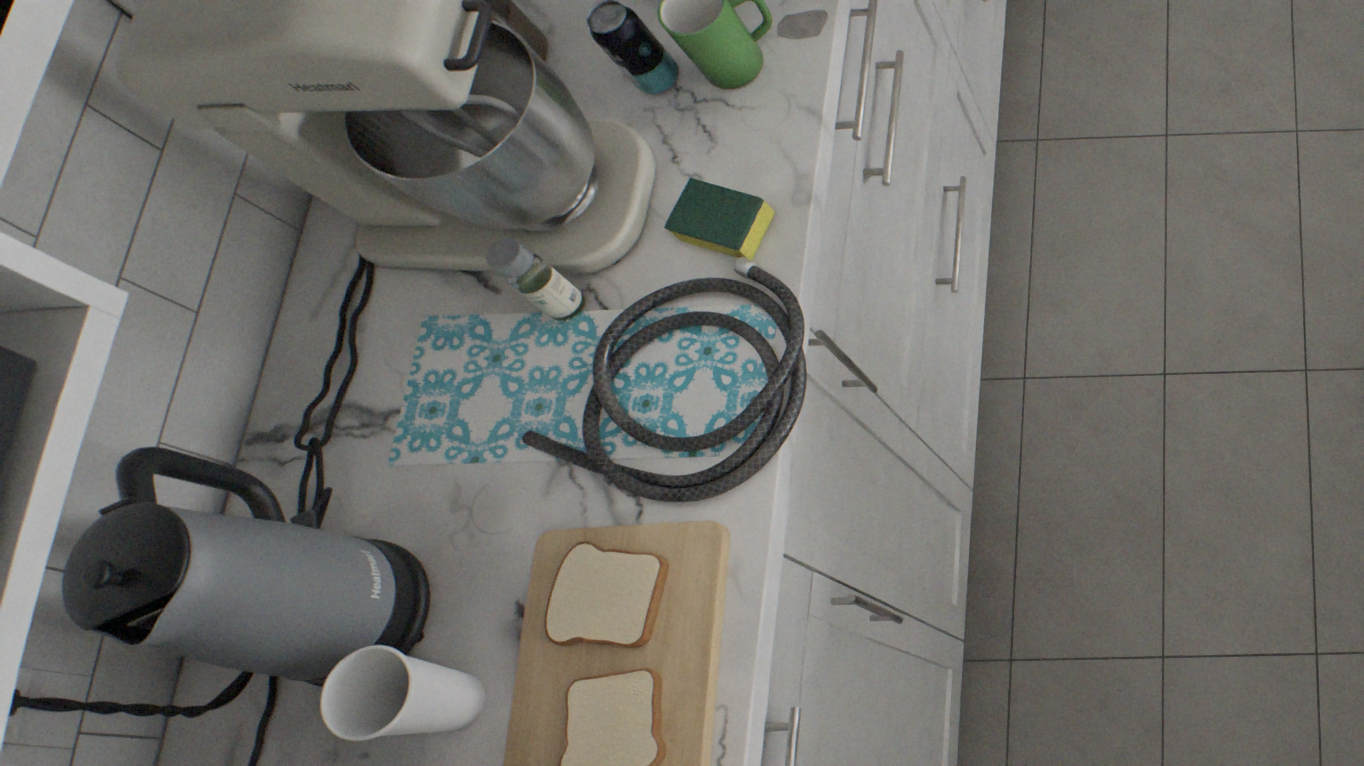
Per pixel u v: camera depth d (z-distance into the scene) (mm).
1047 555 1967
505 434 1067
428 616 1013
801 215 1136
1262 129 2232
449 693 937
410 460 1061
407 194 1076
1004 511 1994
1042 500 1999
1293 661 1898
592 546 1000
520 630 1007
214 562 814
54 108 884
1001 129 2249
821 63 1196
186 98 876
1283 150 2215
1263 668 1896
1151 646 1912
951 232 1825
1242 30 2310
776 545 1040
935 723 1675
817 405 1258
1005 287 2135
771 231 1131
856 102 1303
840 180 1319
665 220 1139
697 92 1188
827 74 1191
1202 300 2116
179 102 882
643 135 1173
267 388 1091
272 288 1110
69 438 545
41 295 543
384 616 960
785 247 1125
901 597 1512
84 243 918
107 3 930
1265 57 2287
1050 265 2148
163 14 840
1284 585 1940
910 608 1549
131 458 832
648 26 1218
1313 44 2295
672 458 1056
